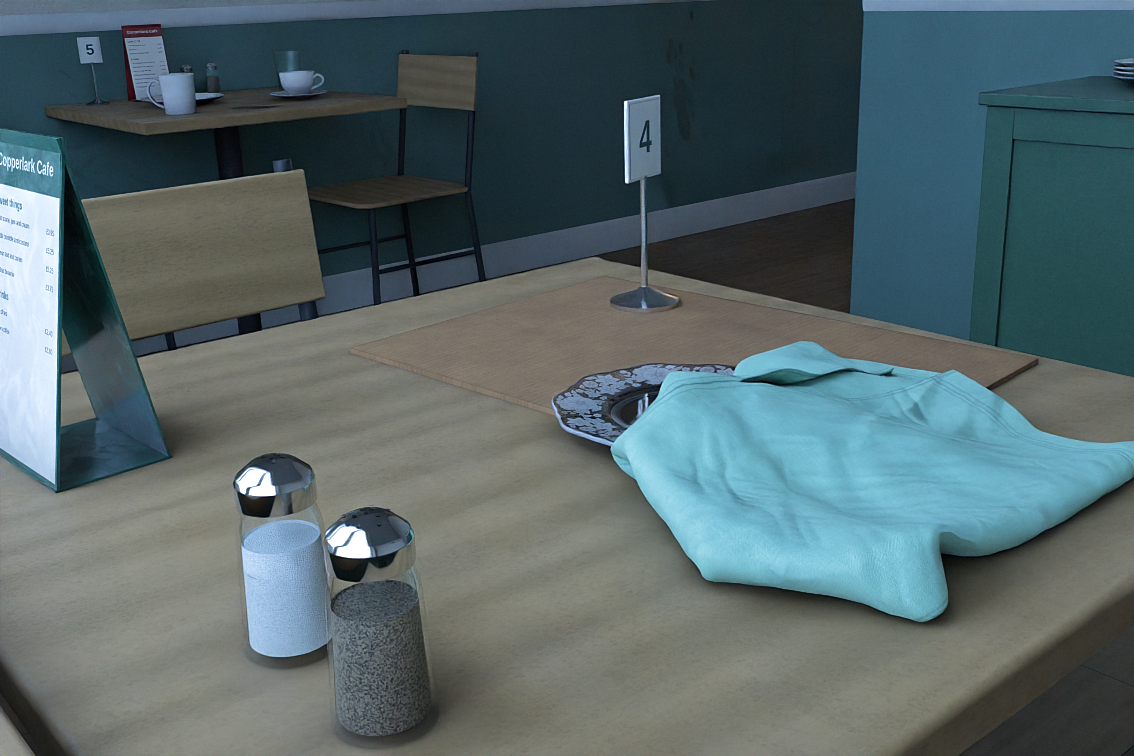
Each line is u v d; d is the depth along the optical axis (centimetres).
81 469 71.2
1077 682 175.9
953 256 272.8
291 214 133.7
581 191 449.8
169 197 124.2
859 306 296.5
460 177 412.4
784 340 90.9
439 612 53.9
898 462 63.7
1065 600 53.1
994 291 220.4
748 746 43.8
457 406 80.2
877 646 50.0
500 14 408.1
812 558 52.4
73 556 60.4
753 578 53.5
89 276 69.4
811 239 476.1
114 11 325.7
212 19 343.3
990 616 52.0
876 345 88.9
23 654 51.5
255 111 284.5
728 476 61.5
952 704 46.0
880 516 59.0
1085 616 52.1
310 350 93.8
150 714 46.9
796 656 49.4
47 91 319.2
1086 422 73.7
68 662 50.8
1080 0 236.8
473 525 62.4
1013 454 67.5
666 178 477.5
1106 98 196.1
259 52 355.2
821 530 54.8
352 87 377.8
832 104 535.1
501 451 72.2
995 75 254.9
